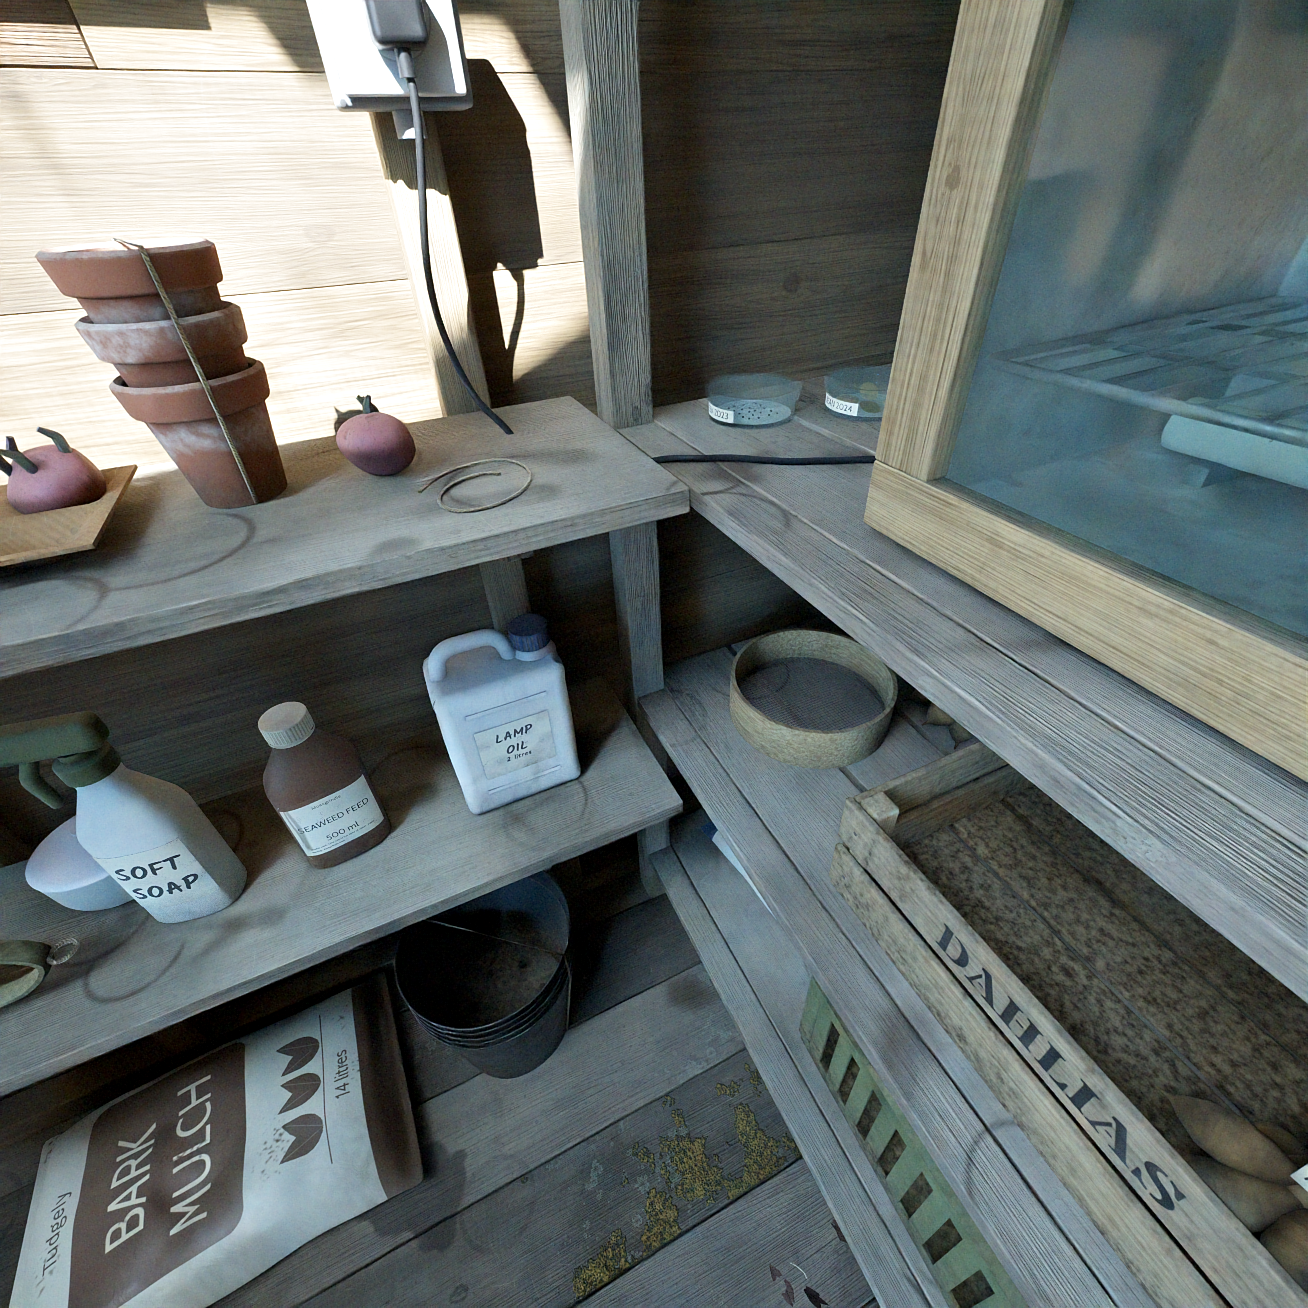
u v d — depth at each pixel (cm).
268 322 55.2
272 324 55.4
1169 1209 35.1
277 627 70.1
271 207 51.4
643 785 72.1
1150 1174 35.6
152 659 66.5
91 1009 55.4
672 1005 100.3
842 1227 69.1
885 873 51.2
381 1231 80.9
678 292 68.4
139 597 36.3
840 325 79.0
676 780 116.8
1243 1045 48.7
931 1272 65.4
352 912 61.3
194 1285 72.4
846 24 61.4
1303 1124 44.9
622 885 117.3
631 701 86.3
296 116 49.2
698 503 49.9
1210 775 25.5
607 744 77.5
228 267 52.2
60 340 50.6
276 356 56.8
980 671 31.1
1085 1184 40.6
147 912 62.4
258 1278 78.2
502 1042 79.9
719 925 95.9
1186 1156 41.7
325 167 51.4
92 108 45.0
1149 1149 35.2
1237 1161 39.6
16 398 51.4
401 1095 89.4
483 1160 86.0
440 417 65.2
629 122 49.1
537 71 53.7
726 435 59.3
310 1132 80.6
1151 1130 35.1
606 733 79.0
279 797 57.9
